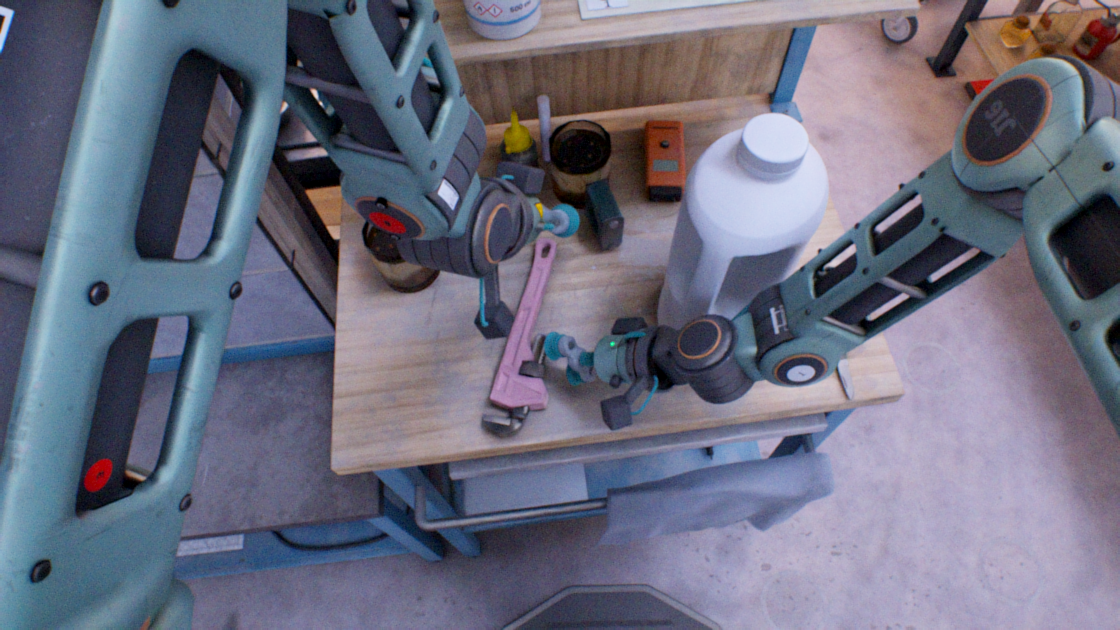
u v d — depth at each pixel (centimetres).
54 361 15.1
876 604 146.3
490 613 148.8
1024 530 152.0
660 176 92.7
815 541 153.1
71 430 15.9
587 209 90.0
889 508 155.8
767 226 60.3
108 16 14.3
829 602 146.9
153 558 20.5
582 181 88.4
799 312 57.3
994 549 150.3
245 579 154.1
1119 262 33.9
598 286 87.9
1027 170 39.3
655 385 66.2
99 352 16.1
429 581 152.5
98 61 14.4
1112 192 34.4
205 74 18.4
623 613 124.4
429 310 87.2
